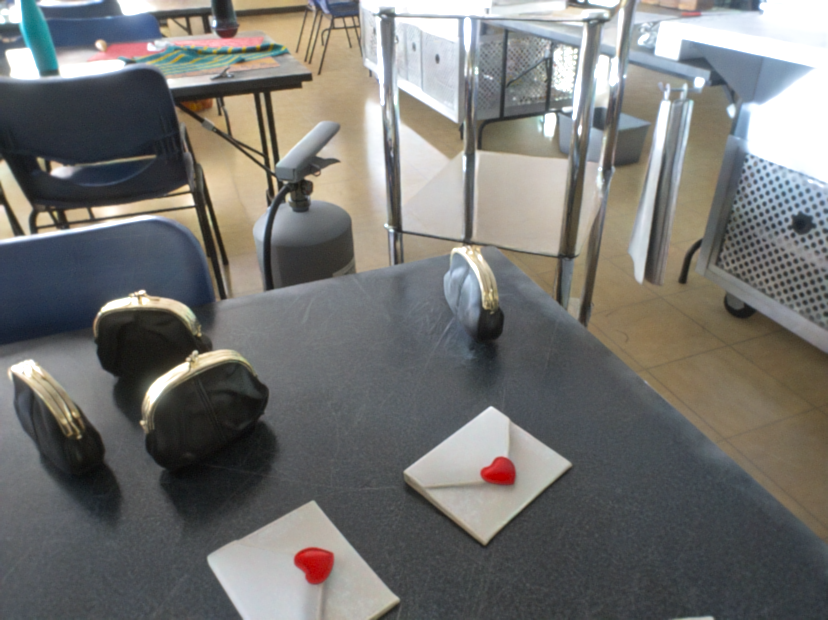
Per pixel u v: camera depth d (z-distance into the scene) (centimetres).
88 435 49.1
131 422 56.0
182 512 47.3
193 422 49.6
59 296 73.7
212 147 362.7
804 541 43.5
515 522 45.6
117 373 60.1
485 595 40.8
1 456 53.0
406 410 56.3
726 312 200.5
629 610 39.7
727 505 46.3
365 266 234.3
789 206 168.9
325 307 71.5
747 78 160.3
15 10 336.6
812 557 42.4
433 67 400.9
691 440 52.0
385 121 86.9
